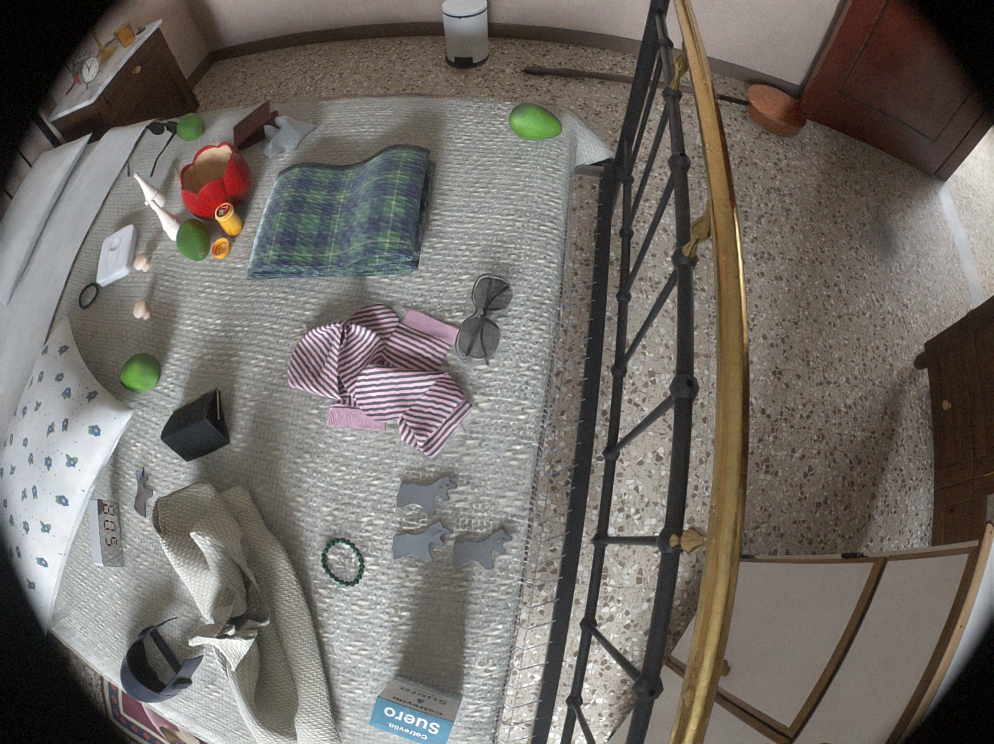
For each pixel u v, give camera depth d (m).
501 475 0.669
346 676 0.572
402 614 0.602
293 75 1.740
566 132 0.900
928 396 1.274
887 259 1.455
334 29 1.748
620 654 0.472
